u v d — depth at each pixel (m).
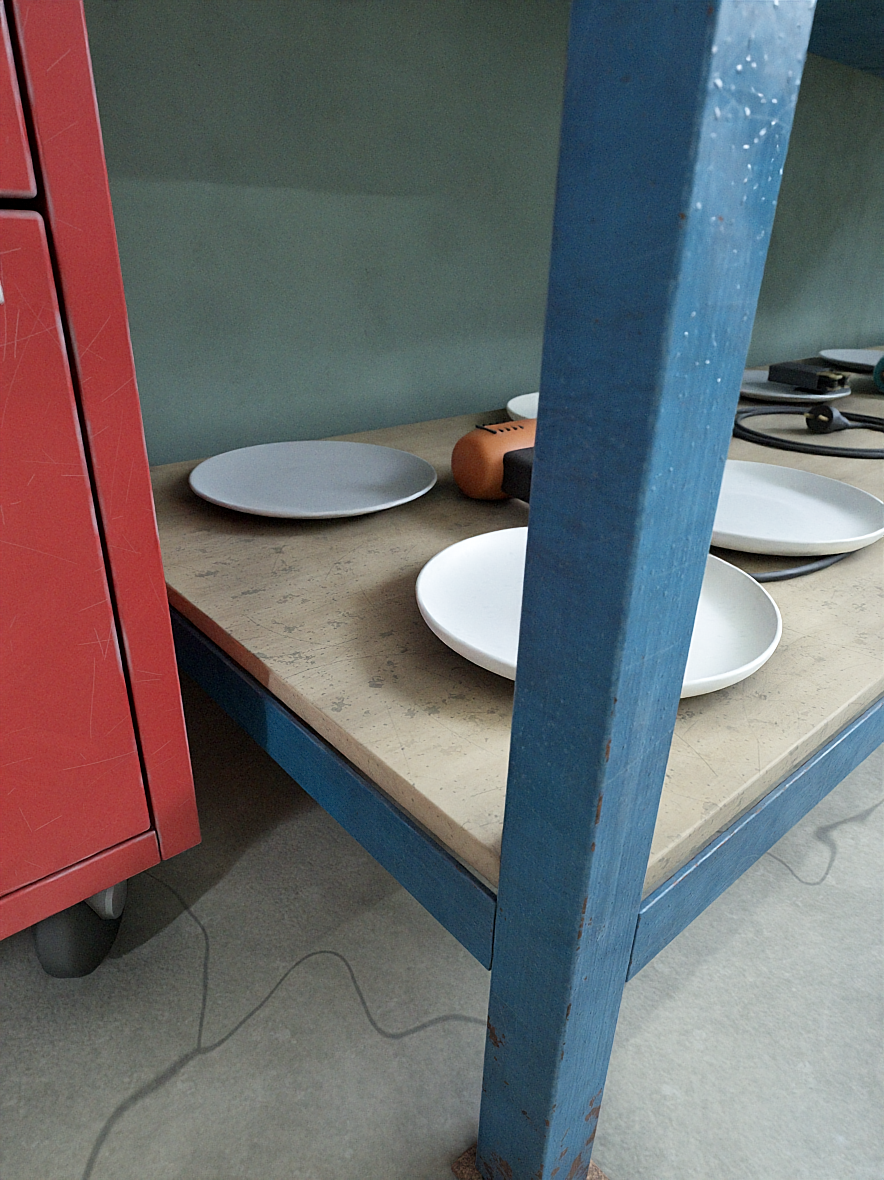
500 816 0.318
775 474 0.732
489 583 0.507
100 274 0.276
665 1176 0.376
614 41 0.168
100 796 0.350
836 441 0.932
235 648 0.447
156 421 0.766
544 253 1.034
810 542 0.553
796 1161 0.384
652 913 0.302
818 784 0.401
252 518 0.629
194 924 0.502
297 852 0.563
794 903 0.534
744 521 0.628
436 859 0.322
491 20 0.859
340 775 0.372
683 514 0.210
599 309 0.189
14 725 0.312
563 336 0.200
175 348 0.753
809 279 1.535
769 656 0.405
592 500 0.207
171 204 0.705
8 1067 0.415
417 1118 0.397
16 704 0.309
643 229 0.174
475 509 0.666
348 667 0.421
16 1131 0.386
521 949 0.291
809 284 1.542
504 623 0.456
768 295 1.452
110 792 0.352
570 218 0.188
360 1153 0.381
